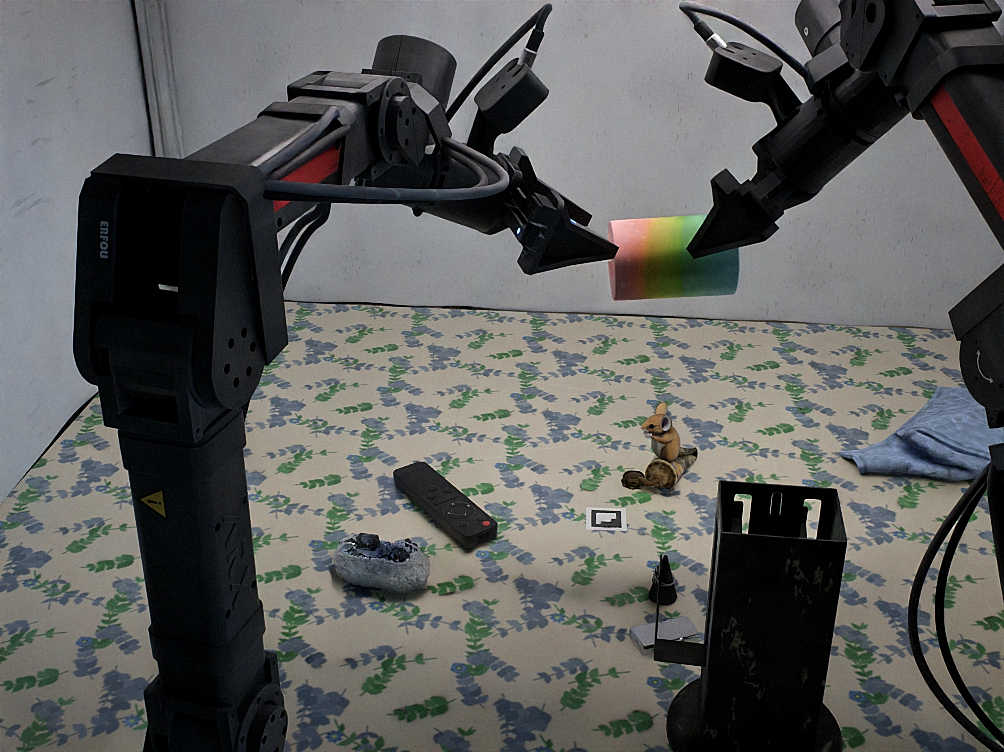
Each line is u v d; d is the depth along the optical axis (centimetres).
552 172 157.0
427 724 93.9
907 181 152.8
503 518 119.9
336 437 134.6
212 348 60.7
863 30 80.6
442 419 138.3
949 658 77.6
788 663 84.6
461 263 164.8
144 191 62.0
